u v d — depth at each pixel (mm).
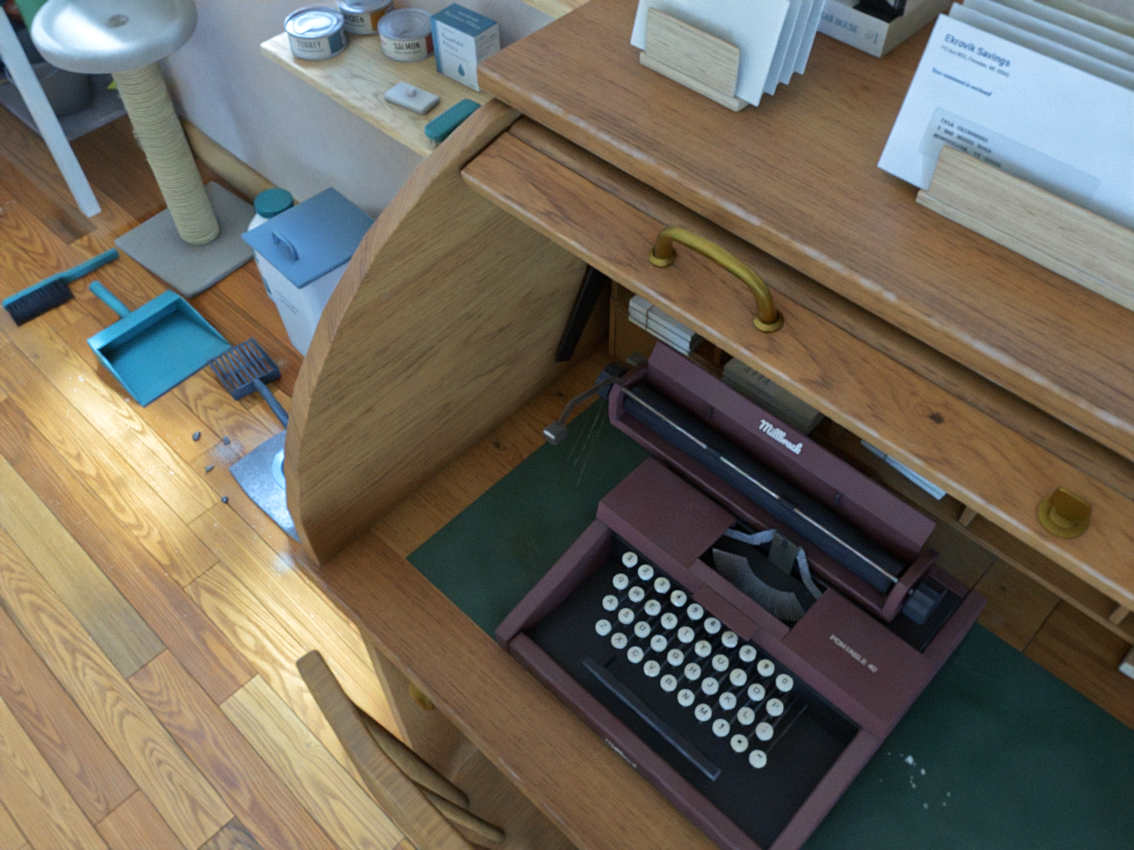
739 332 681
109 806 1581
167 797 1589
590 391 909
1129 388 581
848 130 740
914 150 675
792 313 682
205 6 2081
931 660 818
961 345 614
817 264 661
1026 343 604
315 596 1810
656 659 895
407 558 979
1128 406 572
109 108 2392
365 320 822
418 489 1031
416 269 834
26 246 2416
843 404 642
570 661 895
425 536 995
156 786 1600
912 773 842
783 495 851
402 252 809
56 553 1874
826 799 777
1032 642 915
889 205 686
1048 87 605
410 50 1441
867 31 792
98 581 1836
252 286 2319
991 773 841
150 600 1810
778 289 698
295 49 1459
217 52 2175
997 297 629
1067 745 855
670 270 716
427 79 1427
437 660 912
